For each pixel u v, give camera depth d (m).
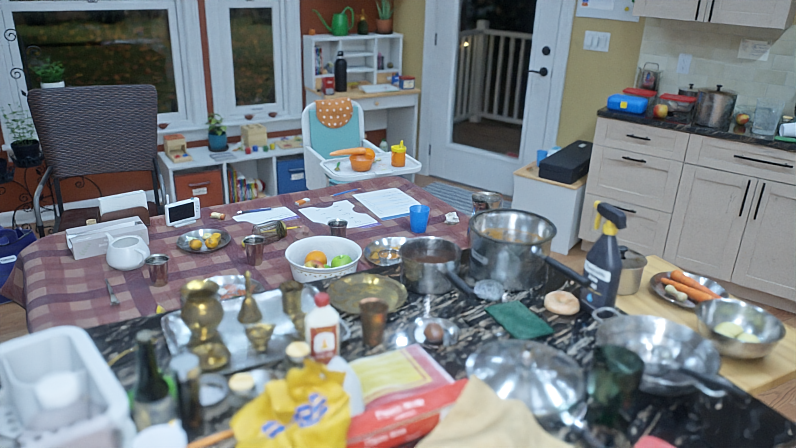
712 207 3.361
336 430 1.026
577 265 3.787
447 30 4.664
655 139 3.429
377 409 1.131
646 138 3.418
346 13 4.699
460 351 1.385
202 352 1.338
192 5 4.116
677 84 3.836
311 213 2.467
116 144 3.188
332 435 1.025
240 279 1.944
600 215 1.493
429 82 4.878
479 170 4.869
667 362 1.266
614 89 4.073
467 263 1.771
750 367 1.433
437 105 4.916
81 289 1.885
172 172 4.148
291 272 2.027
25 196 3.659
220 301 1.409
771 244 3.245
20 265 2.079
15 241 3.114
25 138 3.937
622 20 3.917
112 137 3.173
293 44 4.562
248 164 4.692
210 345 1.300
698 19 3.374
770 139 3.088
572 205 3.779
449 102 4.834
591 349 1.409
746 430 1.185
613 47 3.998
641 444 1.140
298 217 2.428
